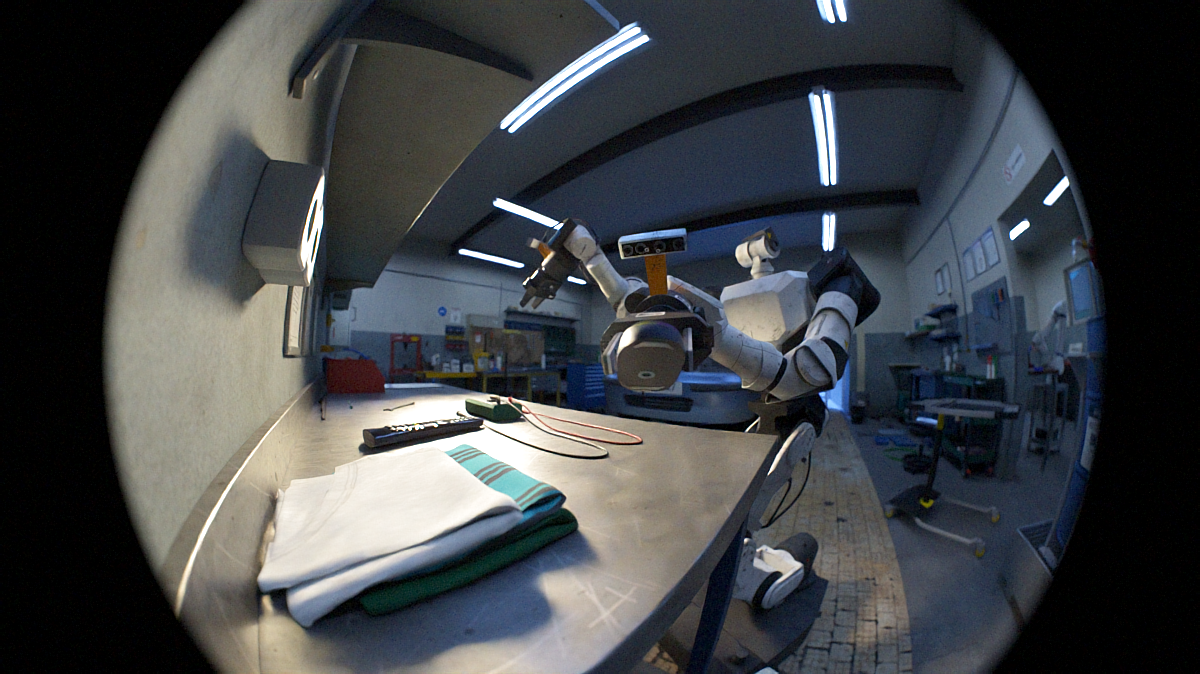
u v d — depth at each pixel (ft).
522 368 15.447
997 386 3.227
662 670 1.923
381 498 0.545
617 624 0.351
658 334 0.673
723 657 1.556
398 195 1.534
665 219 15.210
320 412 1.581
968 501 2.622
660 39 4.524
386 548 0.357
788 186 10.410
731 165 9.751
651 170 10.713
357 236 1.979
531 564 0.509
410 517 0.492
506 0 0.445
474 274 19.458
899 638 1.104
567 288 26.613
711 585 1.385
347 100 0.641
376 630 0.232
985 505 2.090
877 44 2.297
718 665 1.494
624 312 2.943
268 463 0.437
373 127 0.874
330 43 0.234
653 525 0.683
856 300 1.451
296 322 1.180
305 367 1.696
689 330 0.945
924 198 6.690
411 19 0.396
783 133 7.256
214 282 0.218
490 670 0.231
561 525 0.643
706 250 19.490
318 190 0.487
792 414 2.293
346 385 2.670
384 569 0.309
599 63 4.702
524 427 1.812
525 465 1.126
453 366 11.374
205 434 0.180
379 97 0.711
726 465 1.099
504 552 0.494
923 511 2.981
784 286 1.882
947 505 2.989
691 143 8.764
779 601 2.225
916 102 3.240
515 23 0.551
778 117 6.572
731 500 0.788
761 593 2.039
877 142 5.859
